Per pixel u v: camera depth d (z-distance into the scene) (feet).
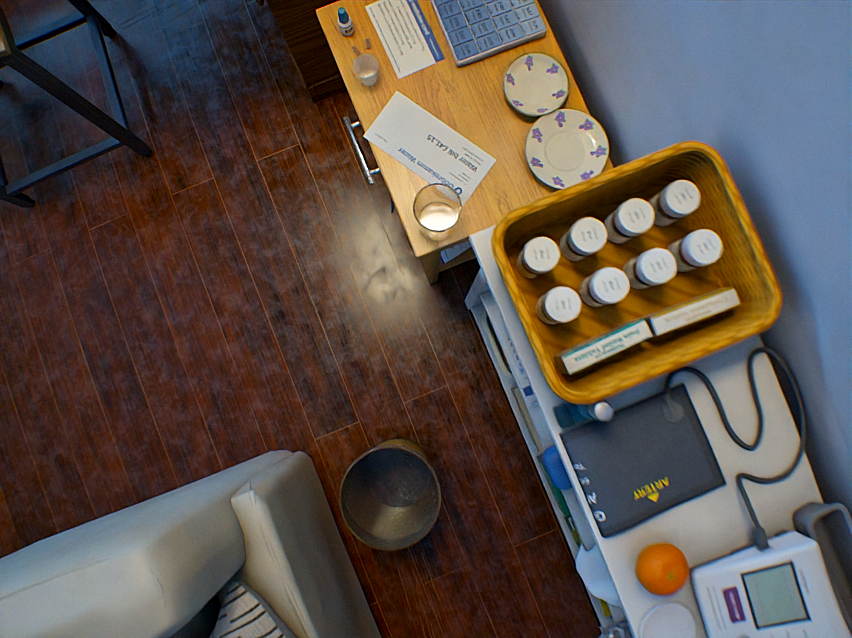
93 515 5.123
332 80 5.130
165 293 5.275
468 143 3.324
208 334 5.240
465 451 5.130
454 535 5.075
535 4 3.311
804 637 2.183
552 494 4.852
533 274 2.381
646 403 2.470
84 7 4.932
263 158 5.363
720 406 2.457
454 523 5.083
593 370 2.464
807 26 1.651
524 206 2.215
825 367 2.228
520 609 5.017
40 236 5.334
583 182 2.219
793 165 1.978
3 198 4.951
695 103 2.420
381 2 3.402
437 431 5.147
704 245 2.263
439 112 3.348
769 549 2.274
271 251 5.293
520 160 3.320
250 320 5.246
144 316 5.261
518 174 3.314
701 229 2.480
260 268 5.282
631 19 2.631
